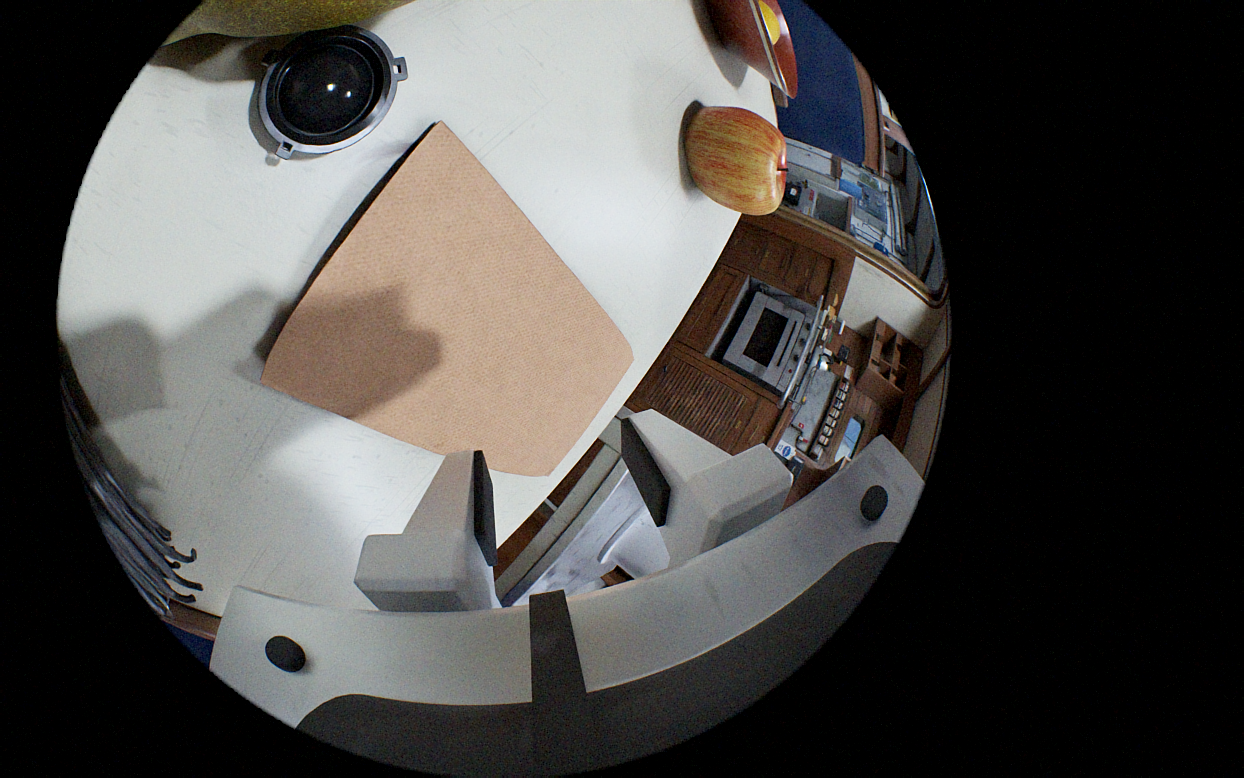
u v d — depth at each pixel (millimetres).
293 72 62
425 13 81
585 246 173
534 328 164
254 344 97
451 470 75
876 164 404
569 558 371
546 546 358
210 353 87
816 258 1587
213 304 83
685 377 1760
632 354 235
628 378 259
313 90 66
